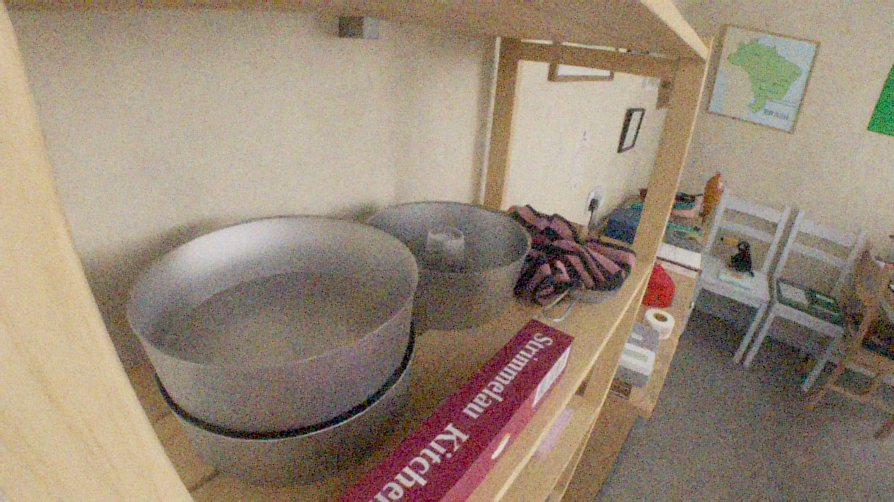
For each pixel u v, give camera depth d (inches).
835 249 75.99
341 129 19.41
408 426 12.98
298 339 12.67
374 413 10.94
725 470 57.28
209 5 11.02
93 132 10.96
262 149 16.39
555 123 39.90
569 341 14.63
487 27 18.63
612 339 28.60
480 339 17.36
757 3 70.95
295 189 18.44
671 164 22.41
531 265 20.99
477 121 28.65
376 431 11.46
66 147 10.42
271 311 13.85
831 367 80.09
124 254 13.03
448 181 28.24
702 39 19.06
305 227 15.73
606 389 30.24
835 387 64.13
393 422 12.40
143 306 10.56
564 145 43.79
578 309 19.90
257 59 14.78
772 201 82.61
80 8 8.58
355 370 9.74
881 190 66.65
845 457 57.33
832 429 63.30
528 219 25.23
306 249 16.10
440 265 19.10
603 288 21.22
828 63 66.25
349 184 21.05
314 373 8.91
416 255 23.55
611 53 22.46
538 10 10.54
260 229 15.13
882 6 57.70
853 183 69.97
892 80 60.05
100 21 9.95
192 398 8.82
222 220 15.95
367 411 10.61
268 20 14.50
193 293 13.47
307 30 16.02
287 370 8.50
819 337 82.92
